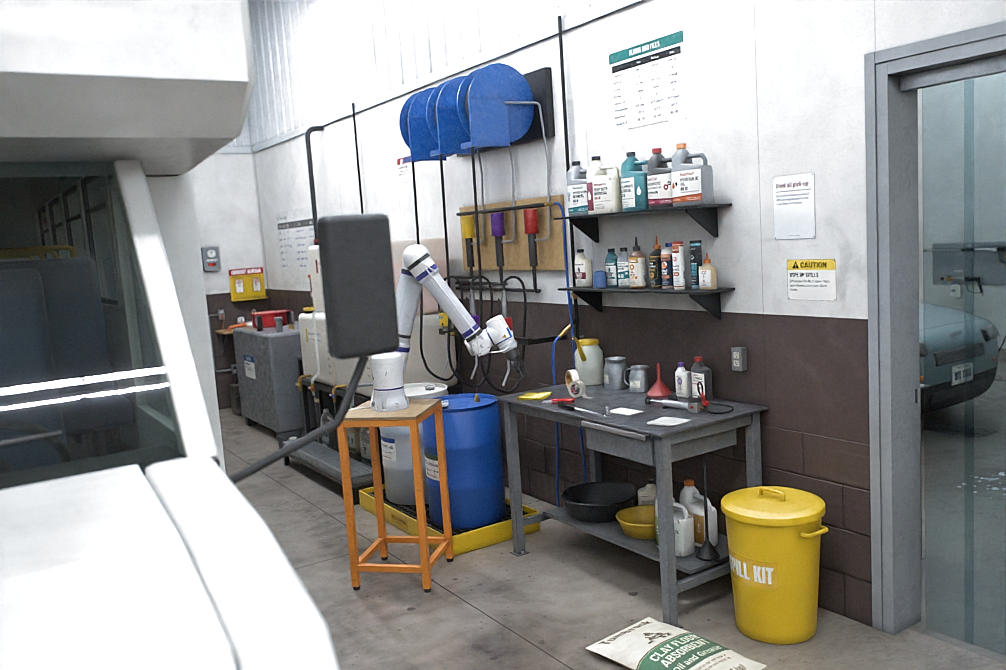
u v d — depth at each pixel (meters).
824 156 3.546
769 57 3.713
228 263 9.720
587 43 4.705
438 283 4.366
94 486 1.892
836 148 3.494
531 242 5.192
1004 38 2.902
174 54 2.074
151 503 1.818
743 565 3.561
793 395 3.832
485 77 4.873
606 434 3.923
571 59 4.837
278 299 9.717
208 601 1.522
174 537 1.676
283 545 5.140
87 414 3.319
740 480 4.158
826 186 3.555
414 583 4.436
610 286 4.614
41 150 2.247
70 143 2.196
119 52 2.007
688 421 3.770
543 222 5.212
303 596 1.568
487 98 4.890
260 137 9.526
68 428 3.285
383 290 2.143
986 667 3.265
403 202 6.805
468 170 5.918
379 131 7.007
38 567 1.556
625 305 4.713
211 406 3.013
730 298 4.071
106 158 2.453
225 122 2.276
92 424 3.331
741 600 3.614
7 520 1.728
